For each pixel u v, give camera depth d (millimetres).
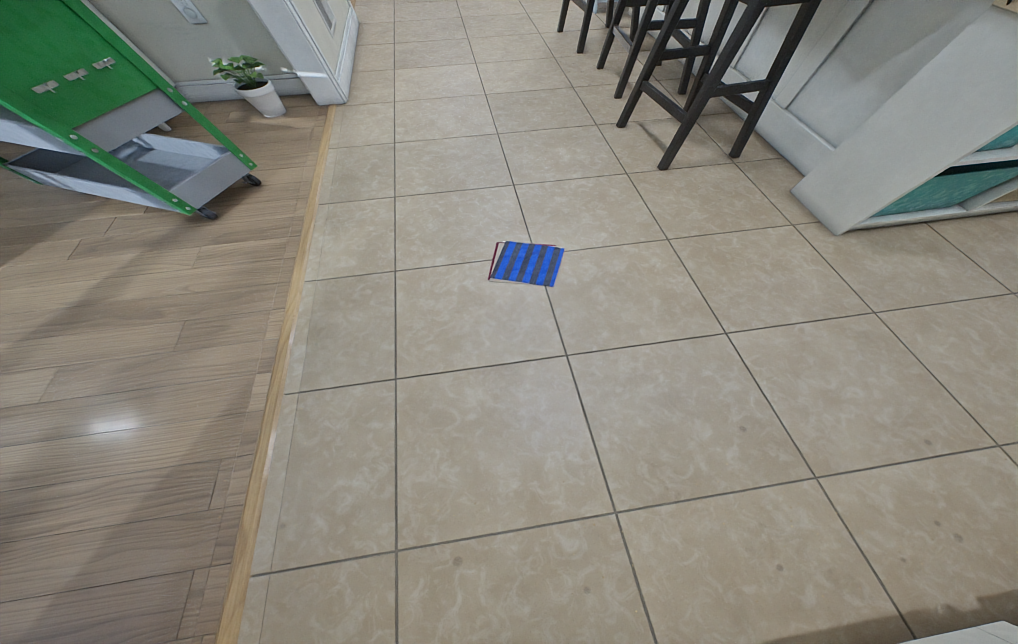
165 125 1426
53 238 1095
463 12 2206
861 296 939
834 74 1076
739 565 615
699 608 583
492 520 657
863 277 976
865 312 910
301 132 1429
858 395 786
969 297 934
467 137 1396
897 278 972
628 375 818
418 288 969
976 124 717
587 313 917
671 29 1064
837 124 1100
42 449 737
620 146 1350
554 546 633
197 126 1464
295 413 776
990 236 1060
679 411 769
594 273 993
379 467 711
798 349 852
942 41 825
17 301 958
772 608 582
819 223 1099
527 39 1951
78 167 1189
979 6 756
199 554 632
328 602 592
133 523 660
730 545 632
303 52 1340
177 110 940
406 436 745
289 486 693
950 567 611
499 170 1271
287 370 834
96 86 787
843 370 820
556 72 1716
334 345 871
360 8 2267
